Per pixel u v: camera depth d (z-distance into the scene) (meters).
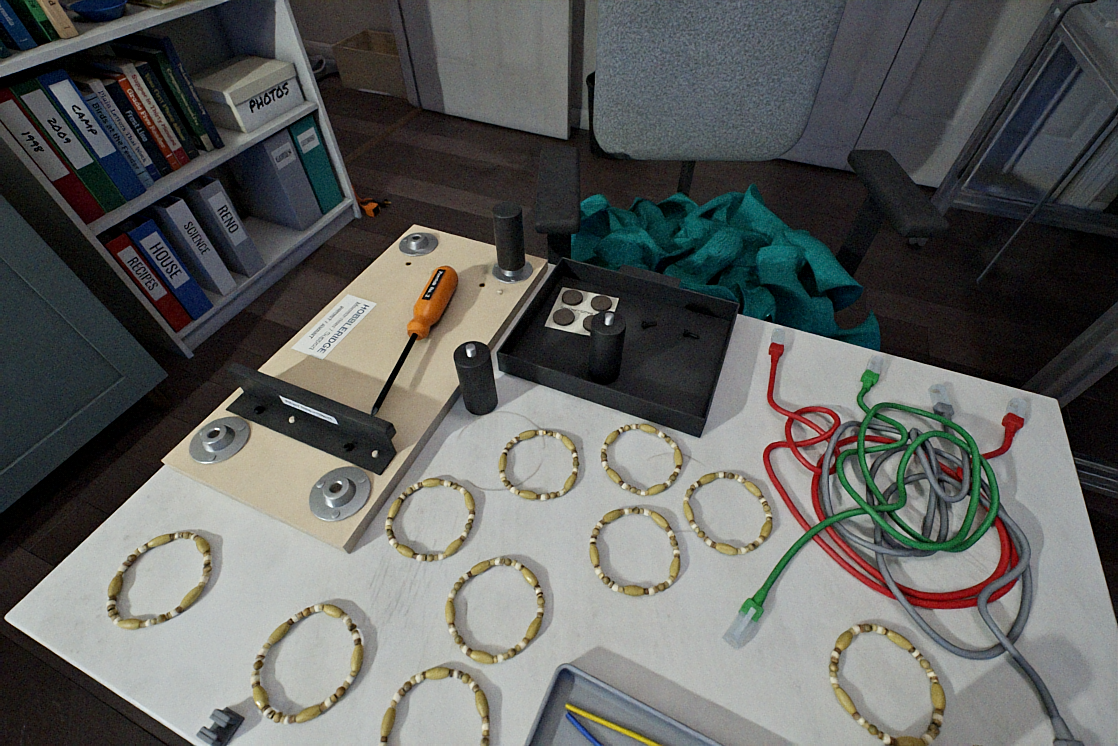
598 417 0.475
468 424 0.470
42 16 1.009
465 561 0.387
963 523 0.394
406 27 2.270
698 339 0.538
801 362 0.520
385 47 2.776
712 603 0.368
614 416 0.476
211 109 1.455
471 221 1.914
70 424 1.103
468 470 0.438
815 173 2.147
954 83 1.798
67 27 1.036
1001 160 1.900
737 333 0.547
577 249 1.008
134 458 1.247
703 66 0.904
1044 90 1.719
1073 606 0.367
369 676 0.338
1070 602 0.368
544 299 0.571
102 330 1.106
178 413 1.335
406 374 0.488
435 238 0.629
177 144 1.313
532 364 0.481
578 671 0.326
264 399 0.464
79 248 1.204
